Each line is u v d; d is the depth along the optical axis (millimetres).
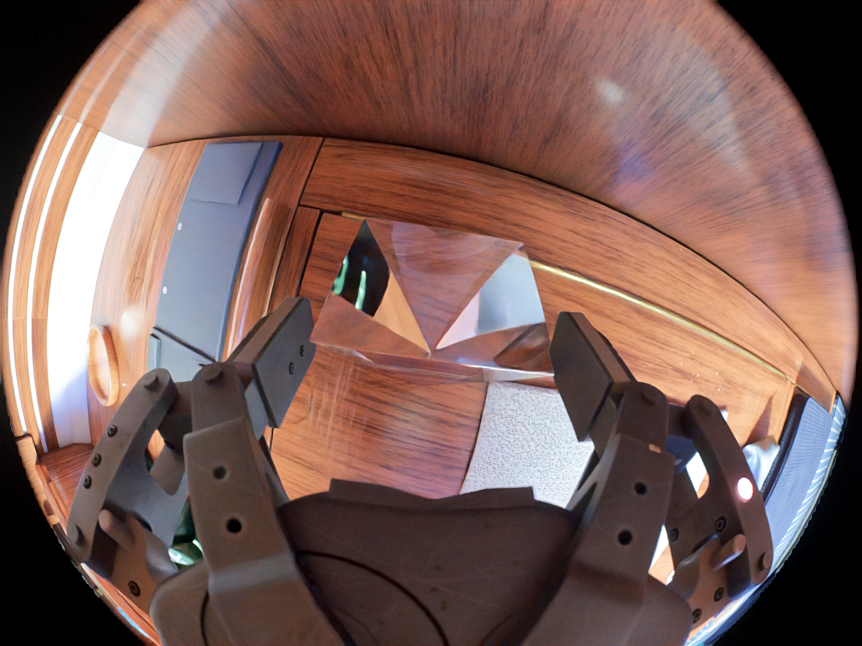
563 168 203
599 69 92
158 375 53
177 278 246
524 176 229
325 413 246
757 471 181
